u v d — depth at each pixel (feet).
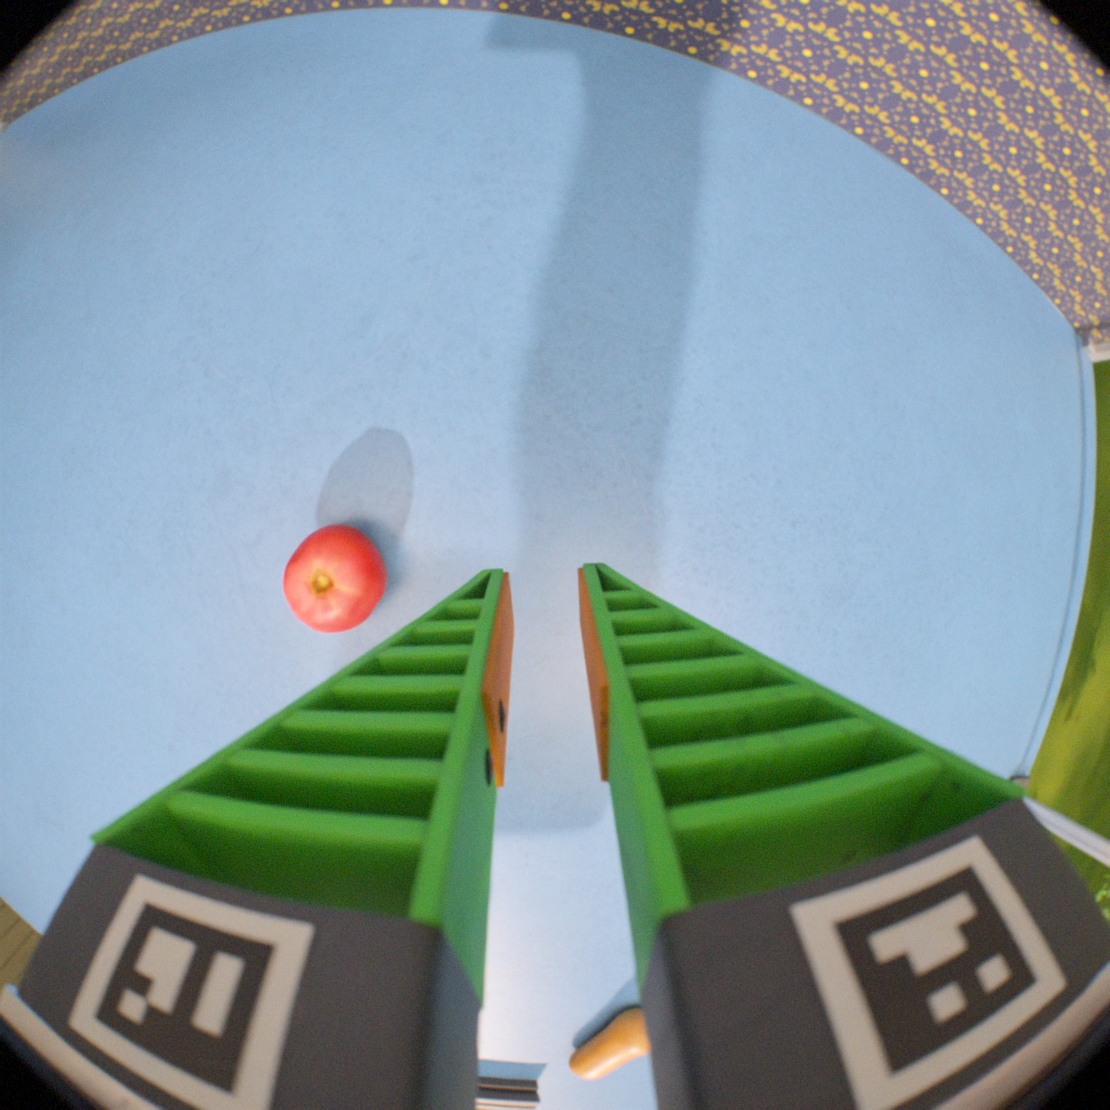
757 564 1.160
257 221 0.955
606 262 1.065
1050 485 1.294
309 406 1.021
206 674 1.037
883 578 1.209
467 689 0.188
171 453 0.985
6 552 0.915
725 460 1.132
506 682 0.256
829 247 1.121
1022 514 1.276
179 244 0.927
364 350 1.024
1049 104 0.404
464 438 1.066
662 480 1.119
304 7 0.811
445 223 1.016
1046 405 1.270
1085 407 1.316
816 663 1.203
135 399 0.957
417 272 1.021
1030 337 1.242
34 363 0.880
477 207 1.020
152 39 0.662
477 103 0.985
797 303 1.123
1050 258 1.037
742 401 1.125
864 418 1.167
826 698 0.165
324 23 0.873
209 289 0.958
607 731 0.200
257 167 0.932
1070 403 1.296
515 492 1.087
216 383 0.986
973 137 0.784
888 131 0.996
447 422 1.059
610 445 1.100
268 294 0.982
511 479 1.084
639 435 1.106
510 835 1.150
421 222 1.009
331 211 0.978
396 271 1.015
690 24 0.871
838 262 1.127
